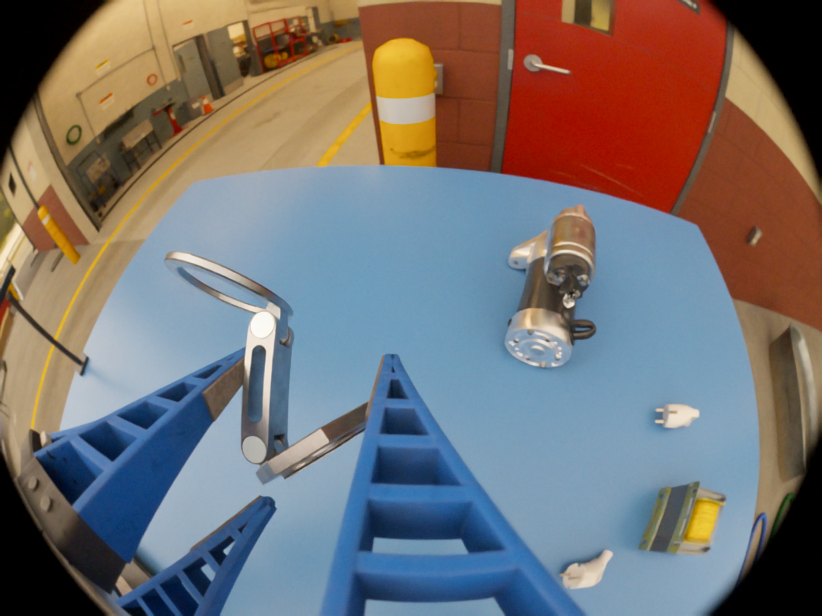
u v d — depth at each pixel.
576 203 0.609
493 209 0.600
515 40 0.682
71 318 1.602
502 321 0.453
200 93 5.091
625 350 0.404
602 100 0.763
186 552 0.253
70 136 1.771
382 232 0.578
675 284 0.466
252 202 0.691
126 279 0.594
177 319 0.498
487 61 0.779
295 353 0.444
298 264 0.548
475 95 0.907
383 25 0.713
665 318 0.426
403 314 0.471
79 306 1.674
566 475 0.316
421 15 0.665
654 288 0.465
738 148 0.557
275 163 2.370
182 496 0.309
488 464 0.339
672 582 0.160
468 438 0.361
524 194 0.628
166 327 0.489
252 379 0.087
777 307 1.070
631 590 0.185
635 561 0.215
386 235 0.572
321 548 0.285
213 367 0.079
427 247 0.547
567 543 0.262
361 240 0.569
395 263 0.530
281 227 0.616
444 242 0.552
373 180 0.686
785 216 0.561
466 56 0.780
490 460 0.342
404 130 0.754
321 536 0.295
